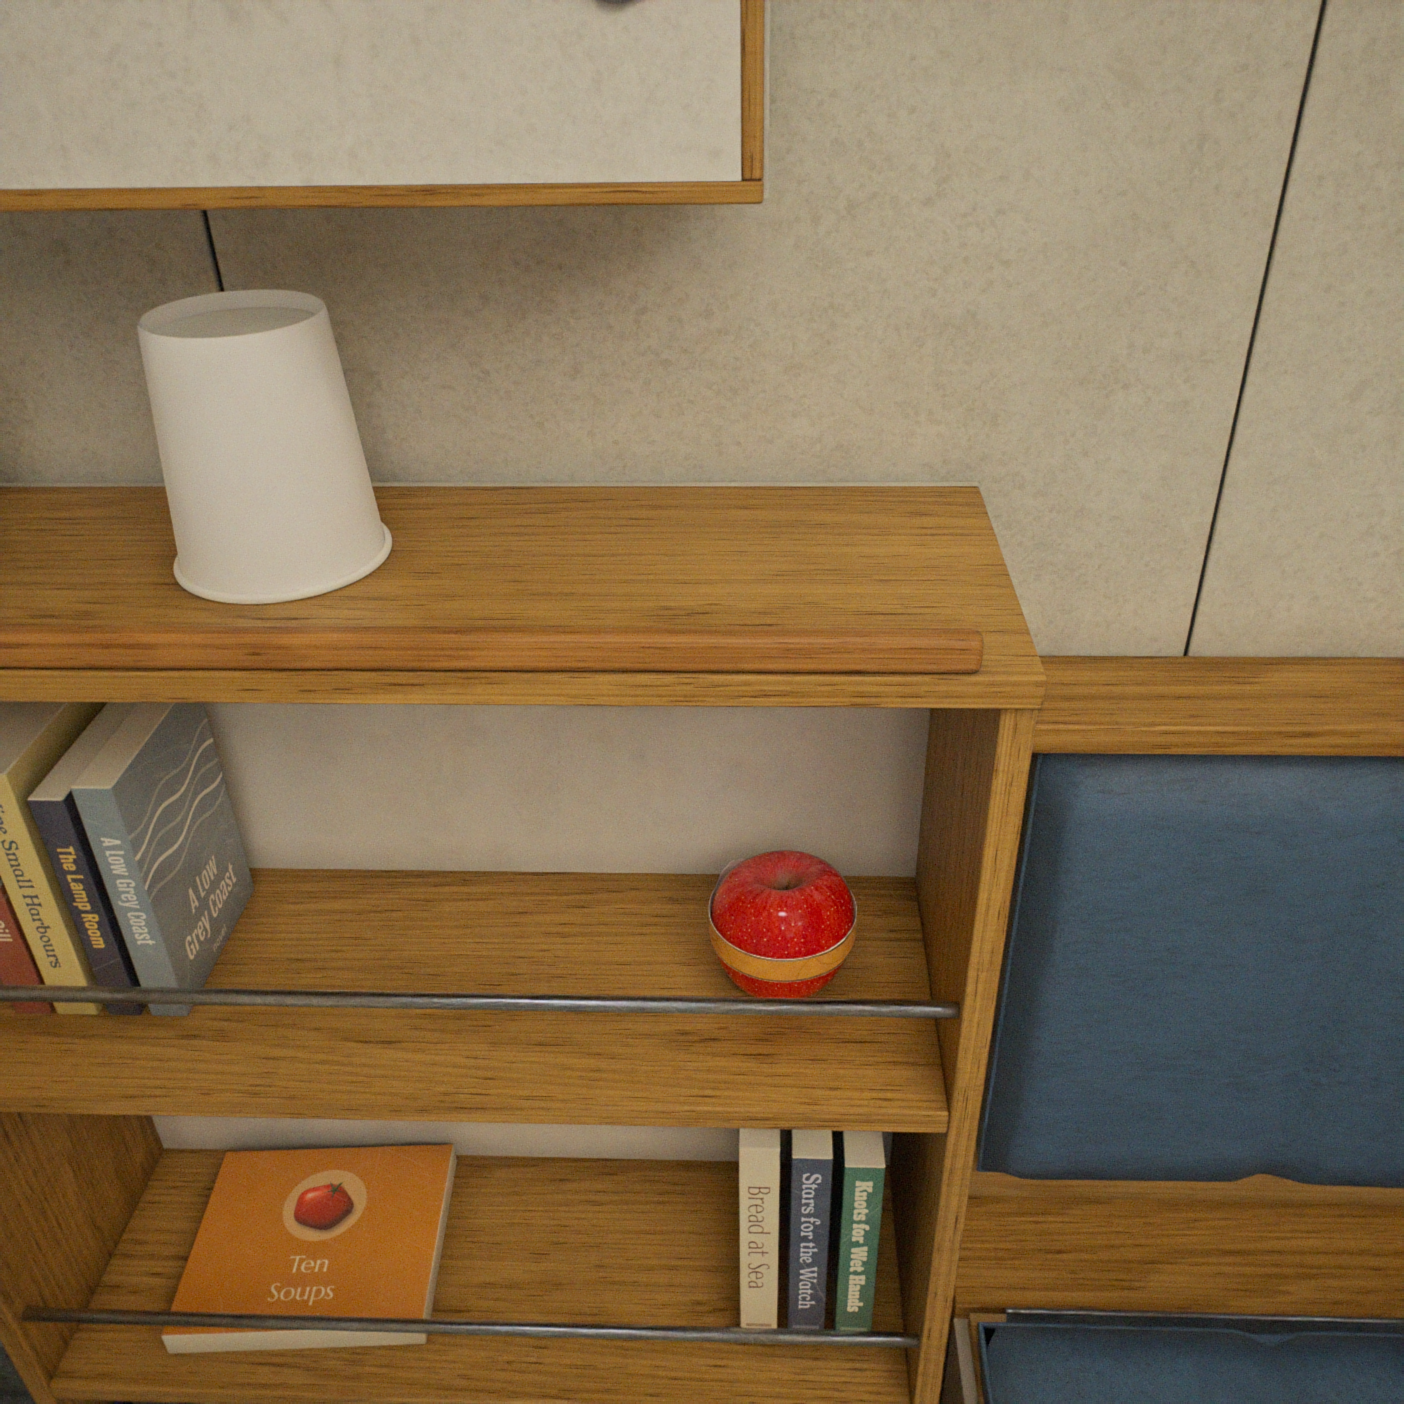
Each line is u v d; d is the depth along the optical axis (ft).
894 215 2.301
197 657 1.950
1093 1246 3.561
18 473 2.646
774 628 1.918
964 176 2.261
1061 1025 3.009
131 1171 3.563
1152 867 2.732
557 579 2.214
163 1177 3.666
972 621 2.060
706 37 1.549
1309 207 2.265
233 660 1.950
